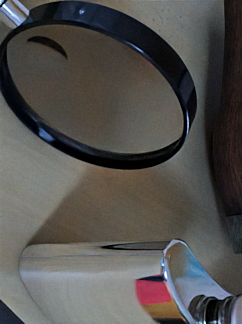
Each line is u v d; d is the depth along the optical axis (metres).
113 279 0.354
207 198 0.531
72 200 0.422
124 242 0.358
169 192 0.496
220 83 0.558
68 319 0.391
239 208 0.487
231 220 0.500
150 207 0.478
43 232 0.403
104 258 0.356
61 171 0.418
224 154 0.494
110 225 0.446
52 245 0.382
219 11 0.567
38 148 0.405
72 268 0.366
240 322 0.355
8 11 0.342
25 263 0.384
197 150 0.526
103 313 0.372
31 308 0.391
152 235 0.477
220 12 0.568
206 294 0.359
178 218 0.501
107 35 0.328
